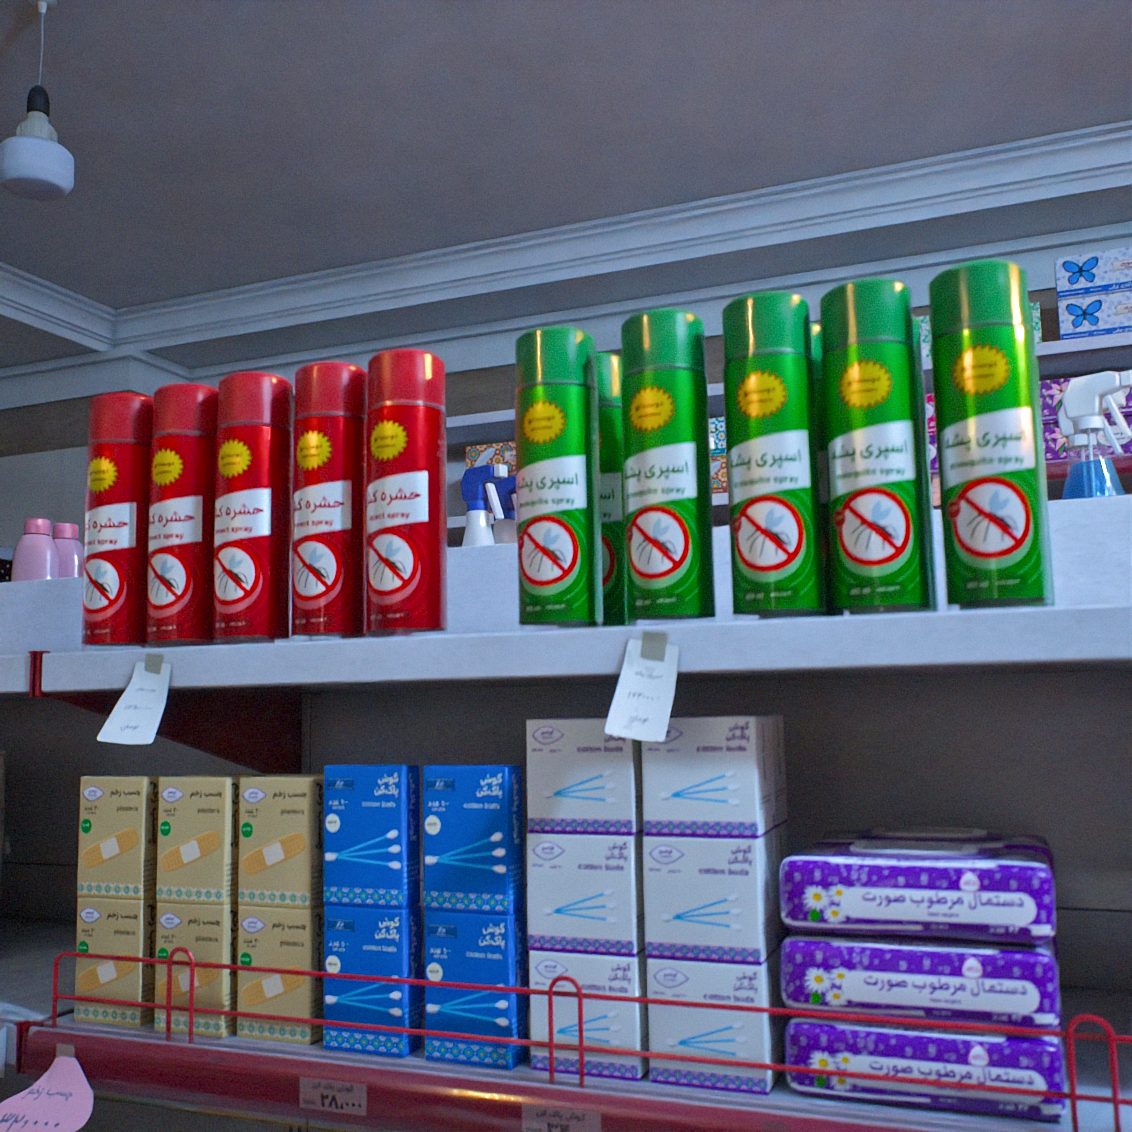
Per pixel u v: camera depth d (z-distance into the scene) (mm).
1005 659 710
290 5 2495
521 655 833
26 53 2656
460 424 3750
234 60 2702
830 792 1130
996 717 1080
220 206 3486
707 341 3903
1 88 2802
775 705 1160
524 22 2576
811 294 3772
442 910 861
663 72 2793
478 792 860
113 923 978
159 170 3245
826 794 1131
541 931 833
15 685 1013
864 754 1122
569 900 828
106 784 997
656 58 2731
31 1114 901
